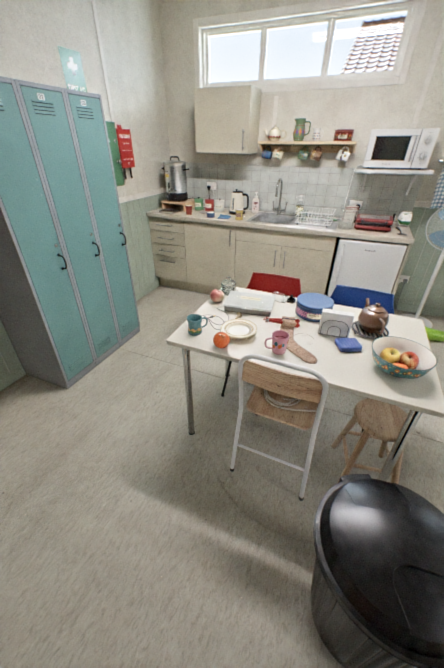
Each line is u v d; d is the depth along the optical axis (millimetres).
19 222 1661
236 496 1587
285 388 1251
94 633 1159
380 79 2512
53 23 2049
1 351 2176
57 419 2013
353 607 807
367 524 901
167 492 1602
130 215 3089
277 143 2867
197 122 2931
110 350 2582
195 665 1092
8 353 2226
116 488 1620
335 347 1452
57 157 1782
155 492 1602
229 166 3287
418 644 737
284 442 1870
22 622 1187
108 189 2182
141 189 3165
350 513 936
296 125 2782
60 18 2083
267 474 1691
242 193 3169
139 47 2754
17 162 1590
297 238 2834
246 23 2705
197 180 3500
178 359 2566
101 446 1838
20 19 1874
